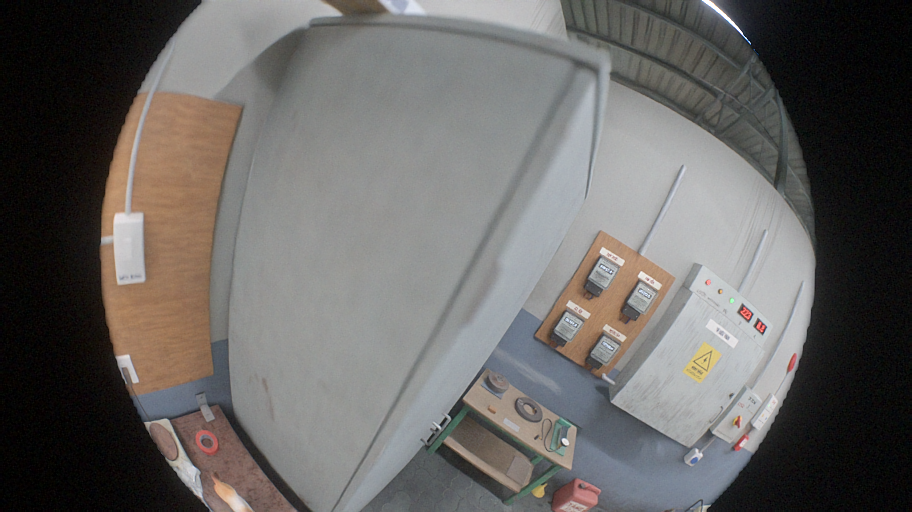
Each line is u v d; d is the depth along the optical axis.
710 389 1.004
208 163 0.310
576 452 1.519
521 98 0.198
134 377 0.229
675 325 1.114
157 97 0.171
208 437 0.405
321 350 0.322
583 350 1.481
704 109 3.332
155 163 0.224
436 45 0.226
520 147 0.202
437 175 0.234
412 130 0.242
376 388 0.284
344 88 0.280
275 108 0.351
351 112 0.275
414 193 0.245
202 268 0.376
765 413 0.790
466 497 1.325
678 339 1.106
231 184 0.378
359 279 0.281
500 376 1.618
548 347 1.590
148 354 0.288
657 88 3.859
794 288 0.815
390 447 0.322
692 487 1.071
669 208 1.250
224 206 0.385
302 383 0.355
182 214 0.304
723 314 1.036
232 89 0.292
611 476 1.402
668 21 1.931
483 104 0.212
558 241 0.797
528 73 0.193
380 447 0.296
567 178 0.298
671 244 1.258
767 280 0.960
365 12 0.261
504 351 1.713
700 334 1.050
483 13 0.620
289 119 0.331
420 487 1.288
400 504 1.131
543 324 1.579
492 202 0.215
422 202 0.242
